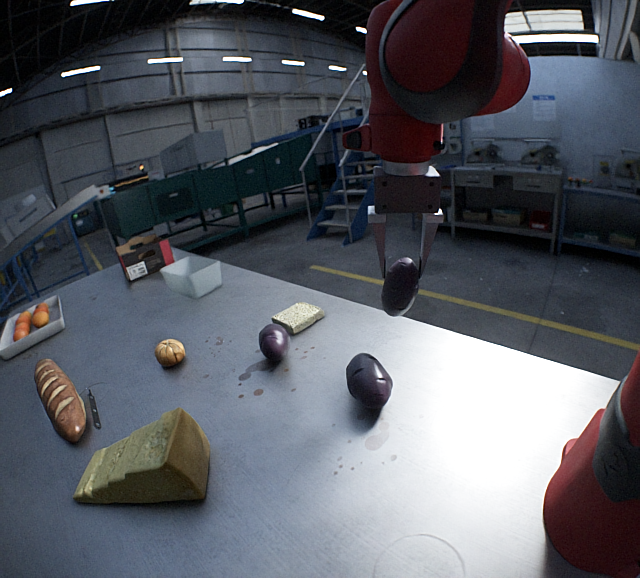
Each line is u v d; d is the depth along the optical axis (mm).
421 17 153
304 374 462
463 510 234
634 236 2226
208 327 639
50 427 379
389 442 327
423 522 233
